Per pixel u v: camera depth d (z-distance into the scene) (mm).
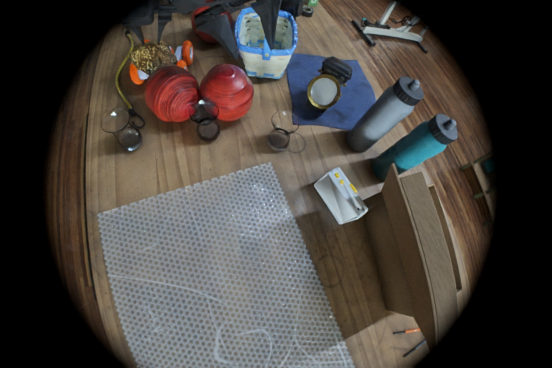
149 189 414
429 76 2245
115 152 426
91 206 380
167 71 374
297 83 580
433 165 1730
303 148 510
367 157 536
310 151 511
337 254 436
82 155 1232
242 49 456
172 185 425
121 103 468
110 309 328
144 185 414
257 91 546
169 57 450
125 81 491
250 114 517
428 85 2162
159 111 397
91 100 457
